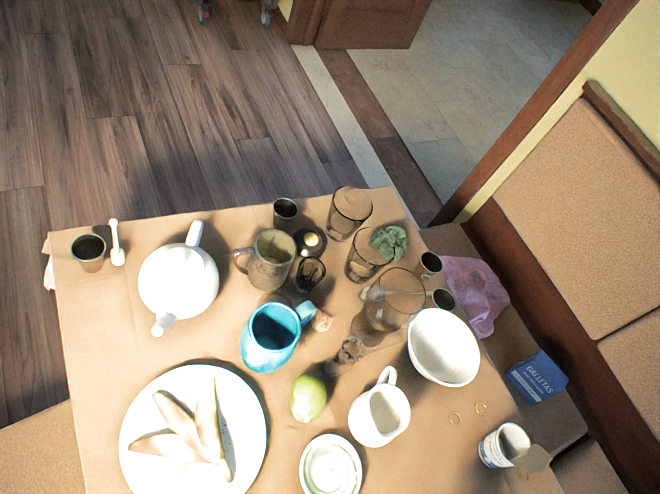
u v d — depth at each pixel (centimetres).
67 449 81.0
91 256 71.9
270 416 67.4
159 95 201.9
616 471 120.8
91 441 58.3
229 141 200.1
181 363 67.6
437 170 236.4
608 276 113.1
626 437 120.1
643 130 105.8
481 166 150.5
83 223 156.5
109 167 172.5
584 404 130.0
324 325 78.1
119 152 177.9
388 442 66.3
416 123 253.7
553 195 122.6
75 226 154.9
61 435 81.9
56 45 199.0
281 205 86.1
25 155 163.5
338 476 65.0
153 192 172.7
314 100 235.8
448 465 72.0
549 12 428.2
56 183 161.5
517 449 73.0
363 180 214.3
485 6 381.0
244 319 74.6
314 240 85.1
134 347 66.7
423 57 297.1
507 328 130.3
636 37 103.0
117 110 189.4
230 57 232.9
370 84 260.4
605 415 124.8
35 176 160.2
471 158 251.8
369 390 68.4
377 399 71.6
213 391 65.1
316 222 91.2
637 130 103.9
